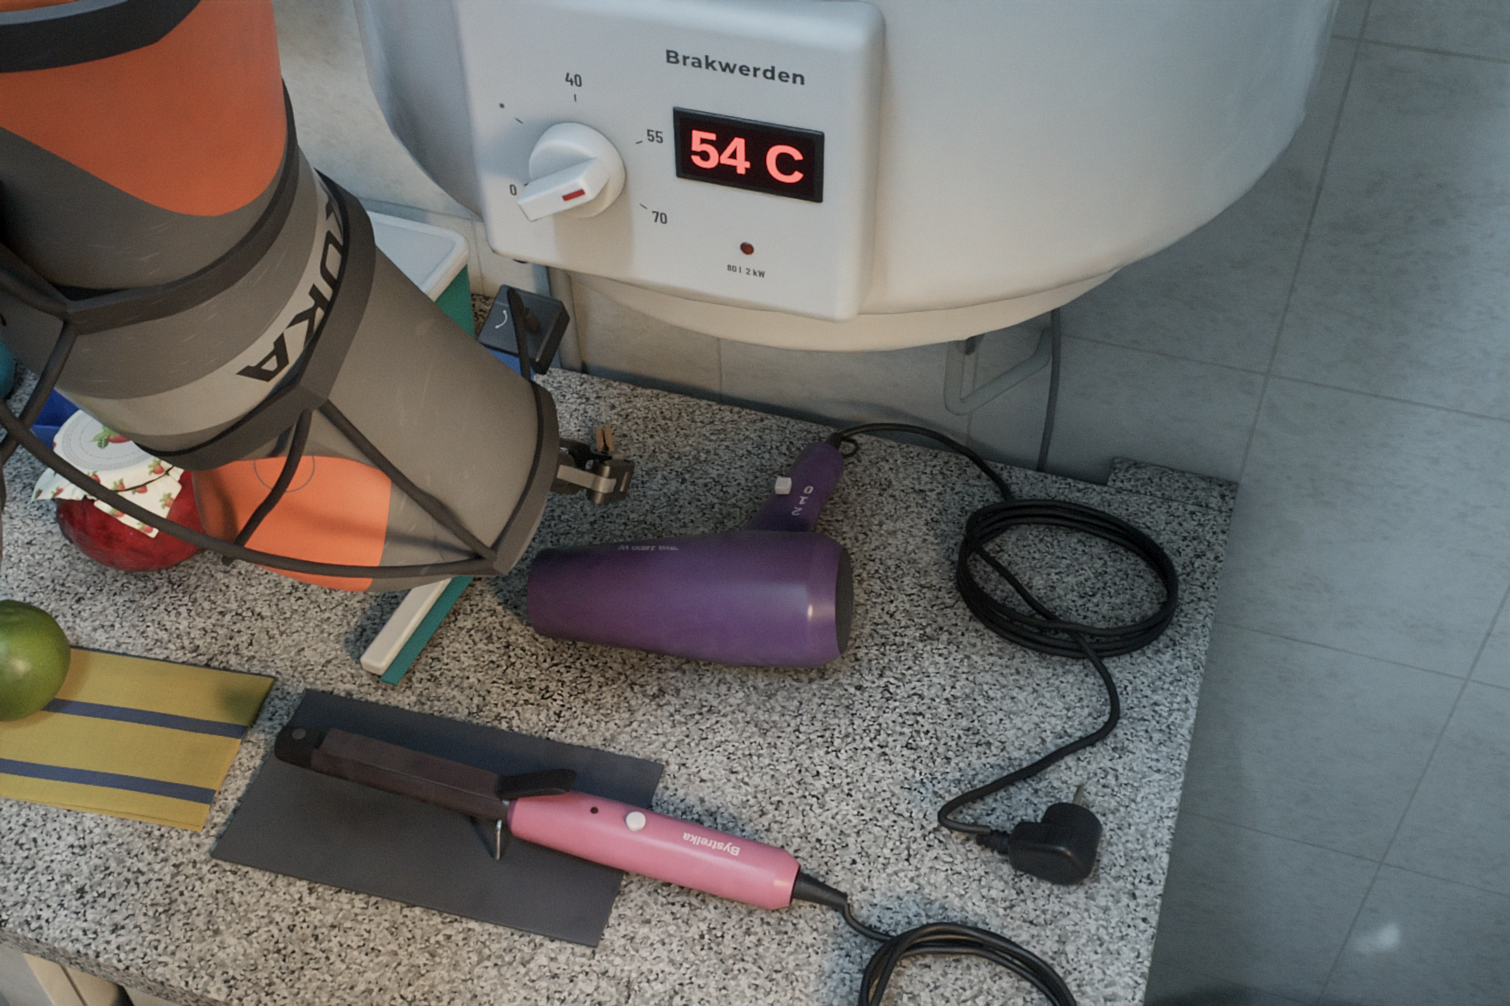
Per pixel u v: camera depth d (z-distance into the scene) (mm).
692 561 1013
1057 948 909
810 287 584
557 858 952
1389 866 1410
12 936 931
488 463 752
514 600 1102
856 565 1122
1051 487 1175
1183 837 1475
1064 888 937
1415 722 1284
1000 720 1025
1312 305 1061
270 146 549
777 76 530
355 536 771
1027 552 1129
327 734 960
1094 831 931
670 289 609
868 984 872
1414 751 1306
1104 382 1158
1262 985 1590
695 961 906
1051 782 990
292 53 1198
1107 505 1162
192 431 641
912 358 1201
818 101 531
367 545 775
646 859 915
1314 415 1119
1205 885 1513
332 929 923
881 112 554
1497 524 1130
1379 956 1499
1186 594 1099
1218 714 1351
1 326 602
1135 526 1146
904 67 542
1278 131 654
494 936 919
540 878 942
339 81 1201
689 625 1009
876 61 530
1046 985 886
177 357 595
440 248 1176
